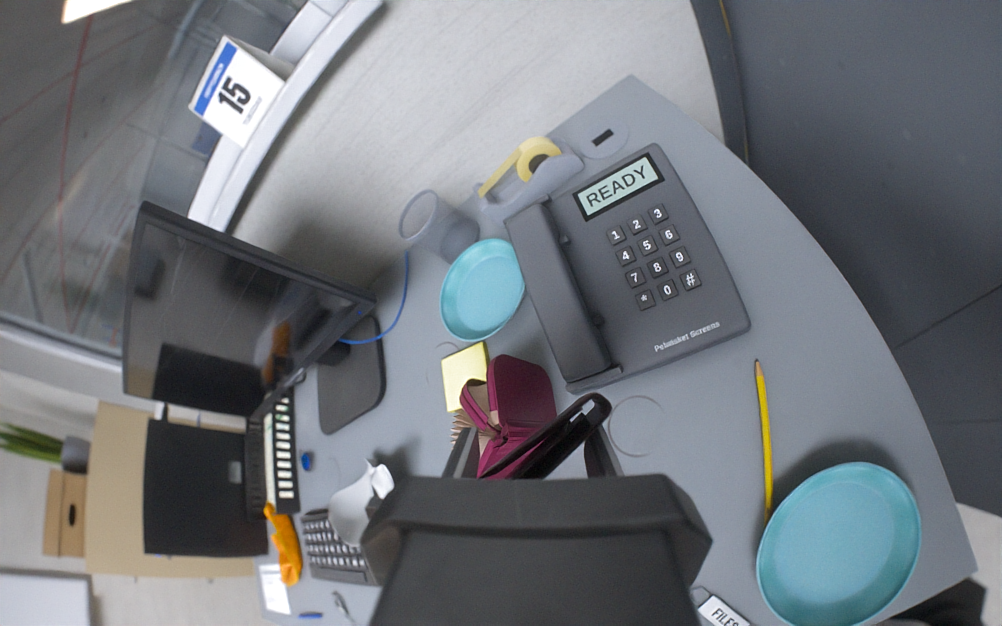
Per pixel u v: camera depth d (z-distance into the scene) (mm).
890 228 285
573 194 342
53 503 465
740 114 540
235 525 693
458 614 63
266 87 346
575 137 463
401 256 693
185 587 900
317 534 557
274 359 486
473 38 375
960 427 203
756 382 248
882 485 145
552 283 314
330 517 471
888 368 172
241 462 809
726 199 307
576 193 340
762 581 177
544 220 327
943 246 188
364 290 437
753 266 276
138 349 361
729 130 574
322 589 539
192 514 615
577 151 453
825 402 206
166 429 671
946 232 176
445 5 328
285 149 429
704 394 278
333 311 433
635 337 307
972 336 168
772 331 252
